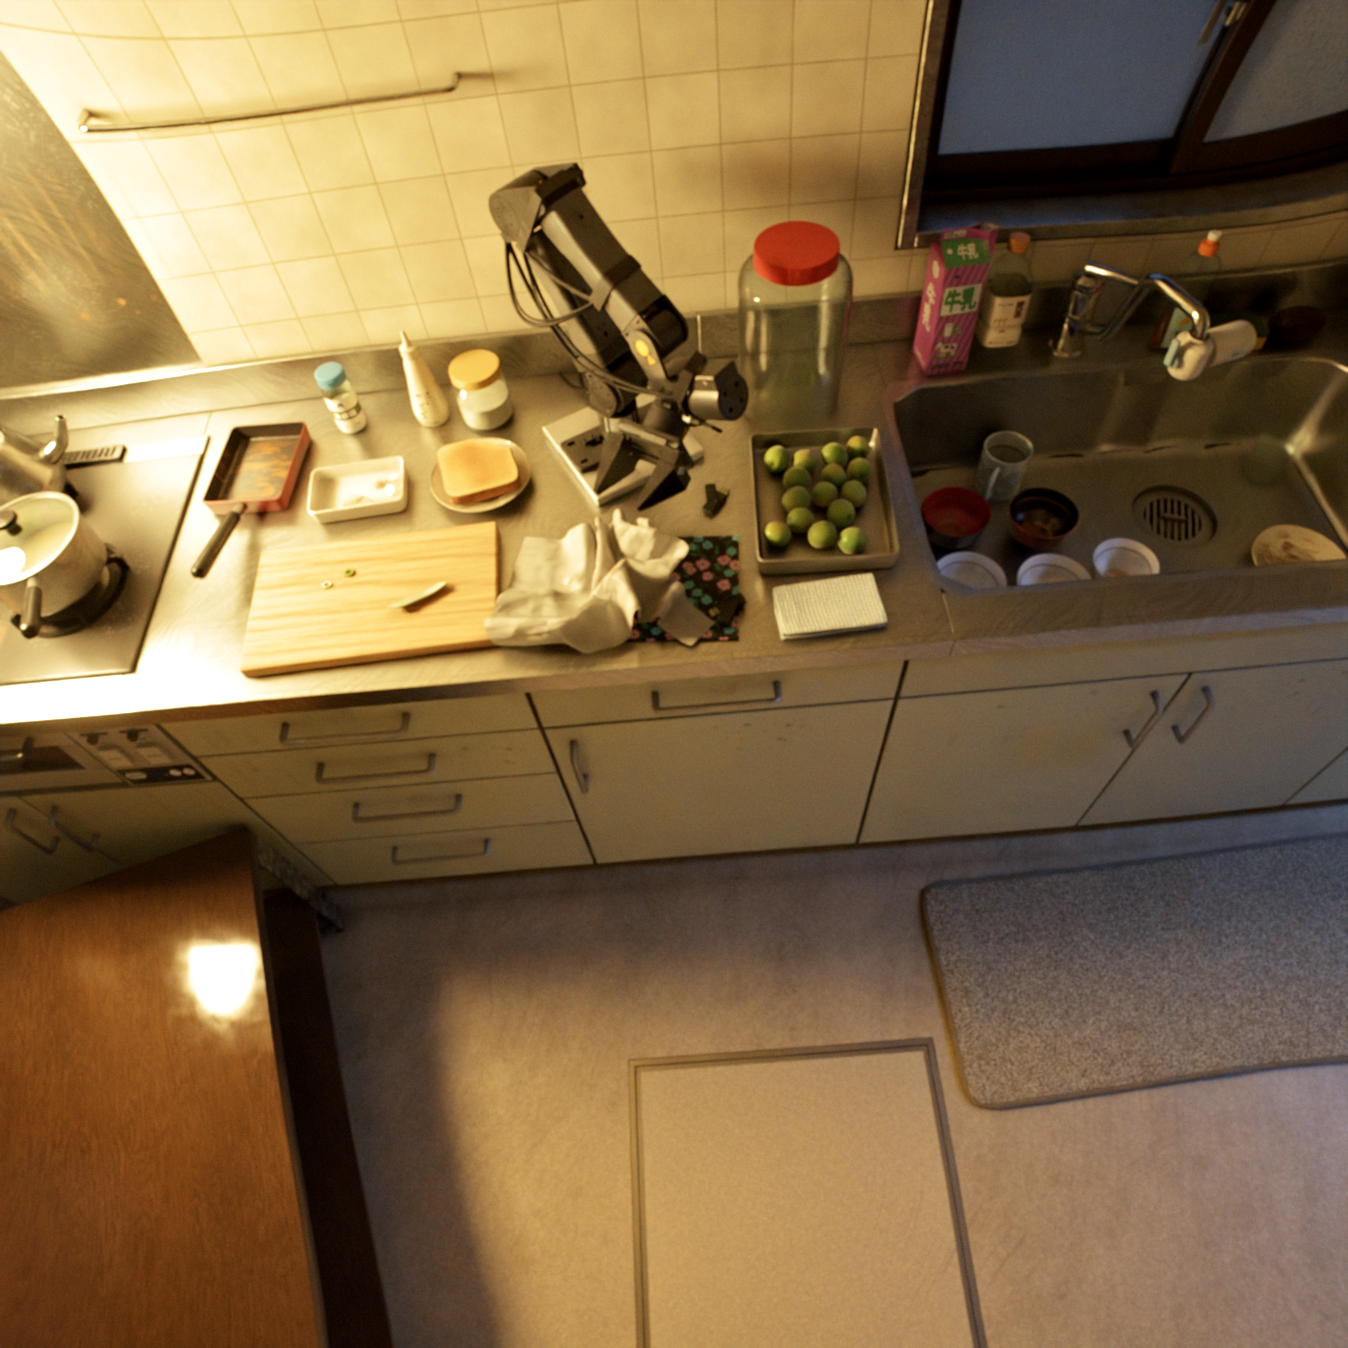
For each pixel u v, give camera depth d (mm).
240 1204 1237
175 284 1357
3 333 1407
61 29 1090
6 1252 1234
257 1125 1296
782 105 1190
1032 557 1398
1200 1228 1496
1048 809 1720
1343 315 1473
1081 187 1379
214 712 1231
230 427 1525
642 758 1452
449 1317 1513
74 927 1485
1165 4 1216
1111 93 1296
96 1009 1405
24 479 1342
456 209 1292
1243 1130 1569
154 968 1437
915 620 1200
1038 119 1323
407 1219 1603
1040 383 1454
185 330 1427
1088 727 1444
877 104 1193
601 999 1794
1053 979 1740
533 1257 1557
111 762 1348
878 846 1923
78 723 1236
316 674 1227
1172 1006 1691
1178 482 1541
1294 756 1589
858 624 1185
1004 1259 1496
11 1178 1280
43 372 1472
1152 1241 1491
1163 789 1673
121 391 1502
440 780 1478
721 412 1153
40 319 1389
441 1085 1729
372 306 1418
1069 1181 1552
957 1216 1541
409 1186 1634
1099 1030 1681
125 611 1306
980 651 1204
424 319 1444
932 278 1351
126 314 1393
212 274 1348
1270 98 1300
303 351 1480
